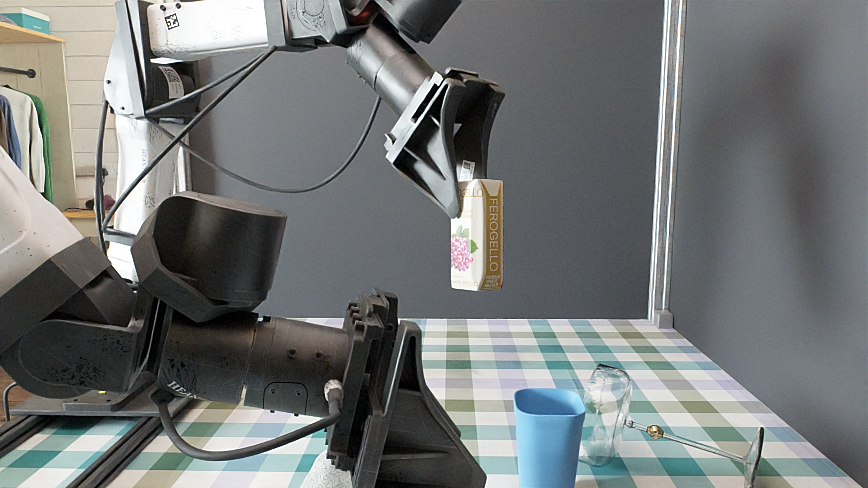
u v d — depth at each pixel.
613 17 1.124
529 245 1.195
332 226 1.199
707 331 1.001
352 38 0.655
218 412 0.801
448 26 1.134
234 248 0.355
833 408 0.668
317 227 1.200
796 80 0.742
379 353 0.448
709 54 0.994
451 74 0.581
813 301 0.707
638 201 1.177
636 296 1.206
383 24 0.635
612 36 1.130
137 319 0.350
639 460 0.677
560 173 1.172
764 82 0.818
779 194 0.781
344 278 1.215
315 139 1.173
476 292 1.213
